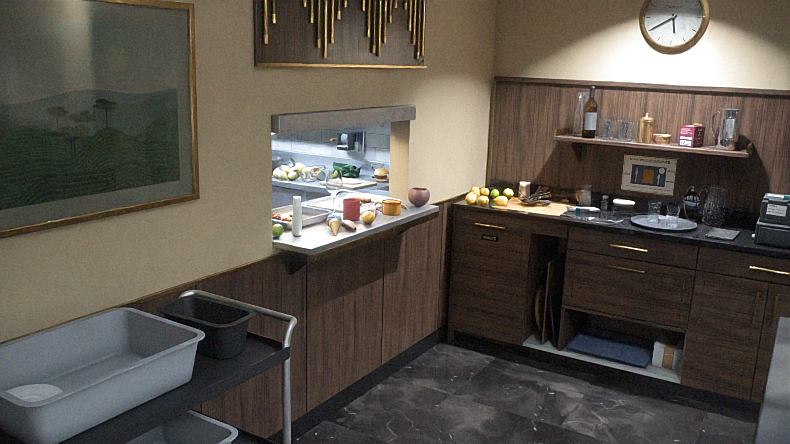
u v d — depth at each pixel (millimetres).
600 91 4126
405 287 3890
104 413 1633
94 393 1590
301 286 3073
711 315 3508
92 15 2018
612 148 4149
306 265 3089
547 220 3868
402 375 3898
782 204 3333
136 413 1691
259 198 2777
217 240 2611
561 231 3859
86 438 1570
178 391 1812
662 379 3760
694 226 3693
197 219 2509
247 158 2685
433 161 3988
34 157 1929
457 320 4320
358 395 3620
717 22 3758
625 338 4228
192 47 2341
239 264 2732
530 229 3955
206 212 2542
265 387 2957
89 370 1904
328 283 3246
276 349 2098
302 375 3174
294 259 2961
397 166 3789
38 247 1992
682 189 3976
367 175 5086
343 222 3115
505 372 3972
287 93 2829
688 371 3618
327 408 3387
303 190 4674
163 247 2393
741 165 3787
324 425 3335
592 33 4129
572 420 3445
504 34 4422
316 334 3223
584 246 3803
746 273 3384
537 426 3380
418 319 4082
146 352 1986
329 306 3280
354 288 3443
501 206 4112
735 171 3808
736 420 3471
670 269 3578
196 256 2531
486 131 4557
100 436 1581
